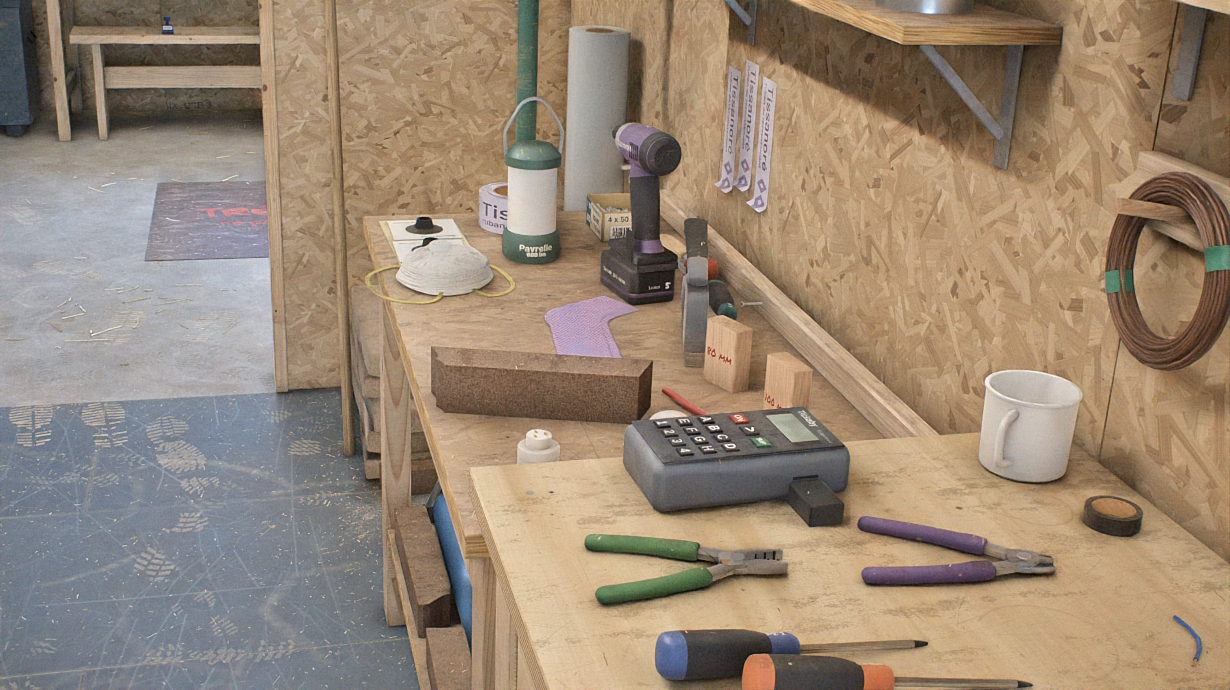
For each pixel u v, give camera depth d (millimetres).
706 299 1836
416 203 3568
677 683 999
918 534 1203
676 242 2285
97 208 5139
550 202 2233
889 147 1811
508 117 3550
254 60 6755
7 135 6104
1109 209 1356
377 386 3151
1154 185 1215
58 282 4369
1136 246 1320
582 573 1135
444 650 2111
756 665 962
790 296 2166
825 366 1842
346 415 3295
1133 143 1315
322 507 3074
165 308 4194
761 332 2002
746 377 1793
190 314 4156
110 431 3386
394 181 3536
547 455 1484
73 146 5988
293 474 3215
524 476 1293
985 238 1586
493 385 1678
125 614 2646
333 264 3570
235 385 3679
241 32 6181
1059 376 1454
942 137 1672
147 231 4903
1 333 3950
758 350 1935
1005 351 1556
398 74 3447
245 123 6537
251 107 6827
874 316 1878
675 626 1068
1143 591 1147
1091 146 1380
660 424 1289
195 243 4793
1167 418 1285
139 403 3545
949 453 1380
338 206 3253
